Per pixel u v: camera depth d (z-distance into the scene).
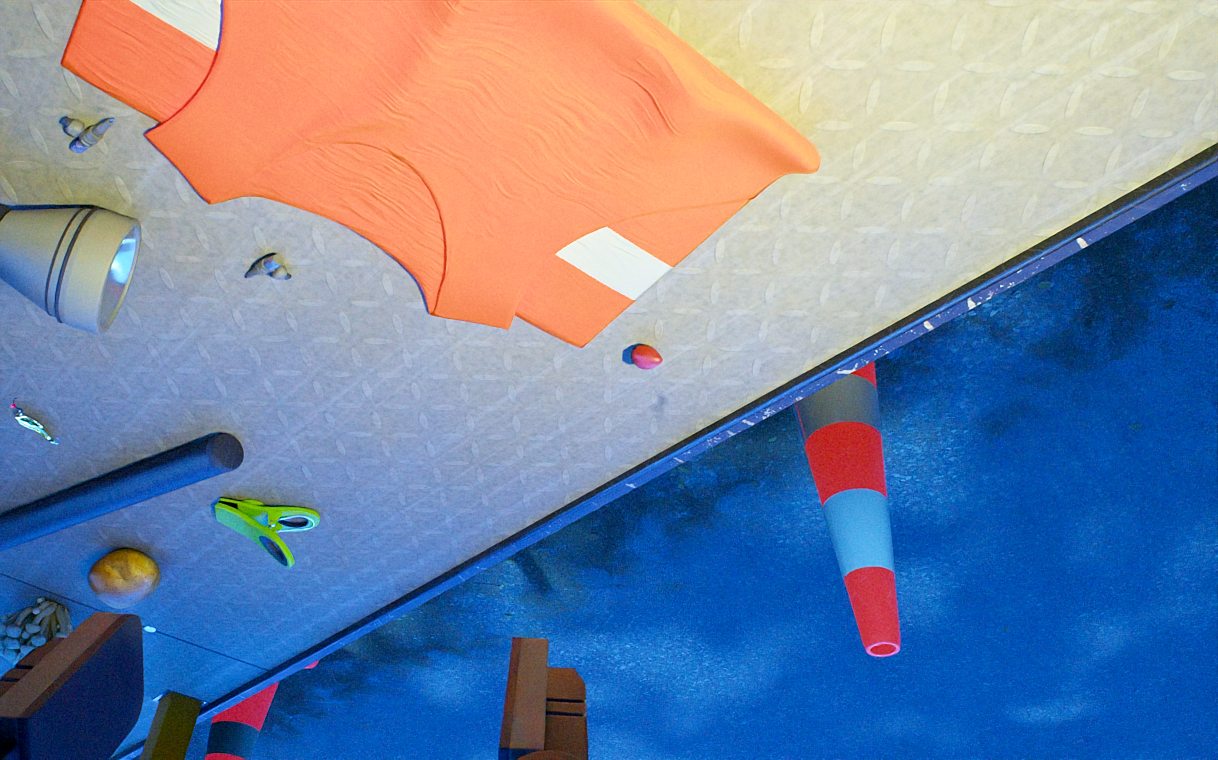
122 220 0.679
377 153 0.654
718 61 0.603
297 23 0.579
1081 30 0.580
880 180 0.671
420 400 0.875
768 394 0.853
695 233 0.707
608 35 0.558
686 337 0.801
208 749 3.097
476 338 0.808
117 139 0.659
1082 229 0.689
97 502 0.957
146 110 0.632
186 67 0.609
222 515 1.003
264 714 3.247
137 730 1.564
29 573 1.152
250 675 1.373
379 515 1.031
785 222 0.702
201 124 0.632
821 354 0.813
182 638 1.282
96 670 0.150
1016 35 0.584
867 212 0.693
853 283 0.748
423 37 0.574
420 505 1.014
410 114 0.618
